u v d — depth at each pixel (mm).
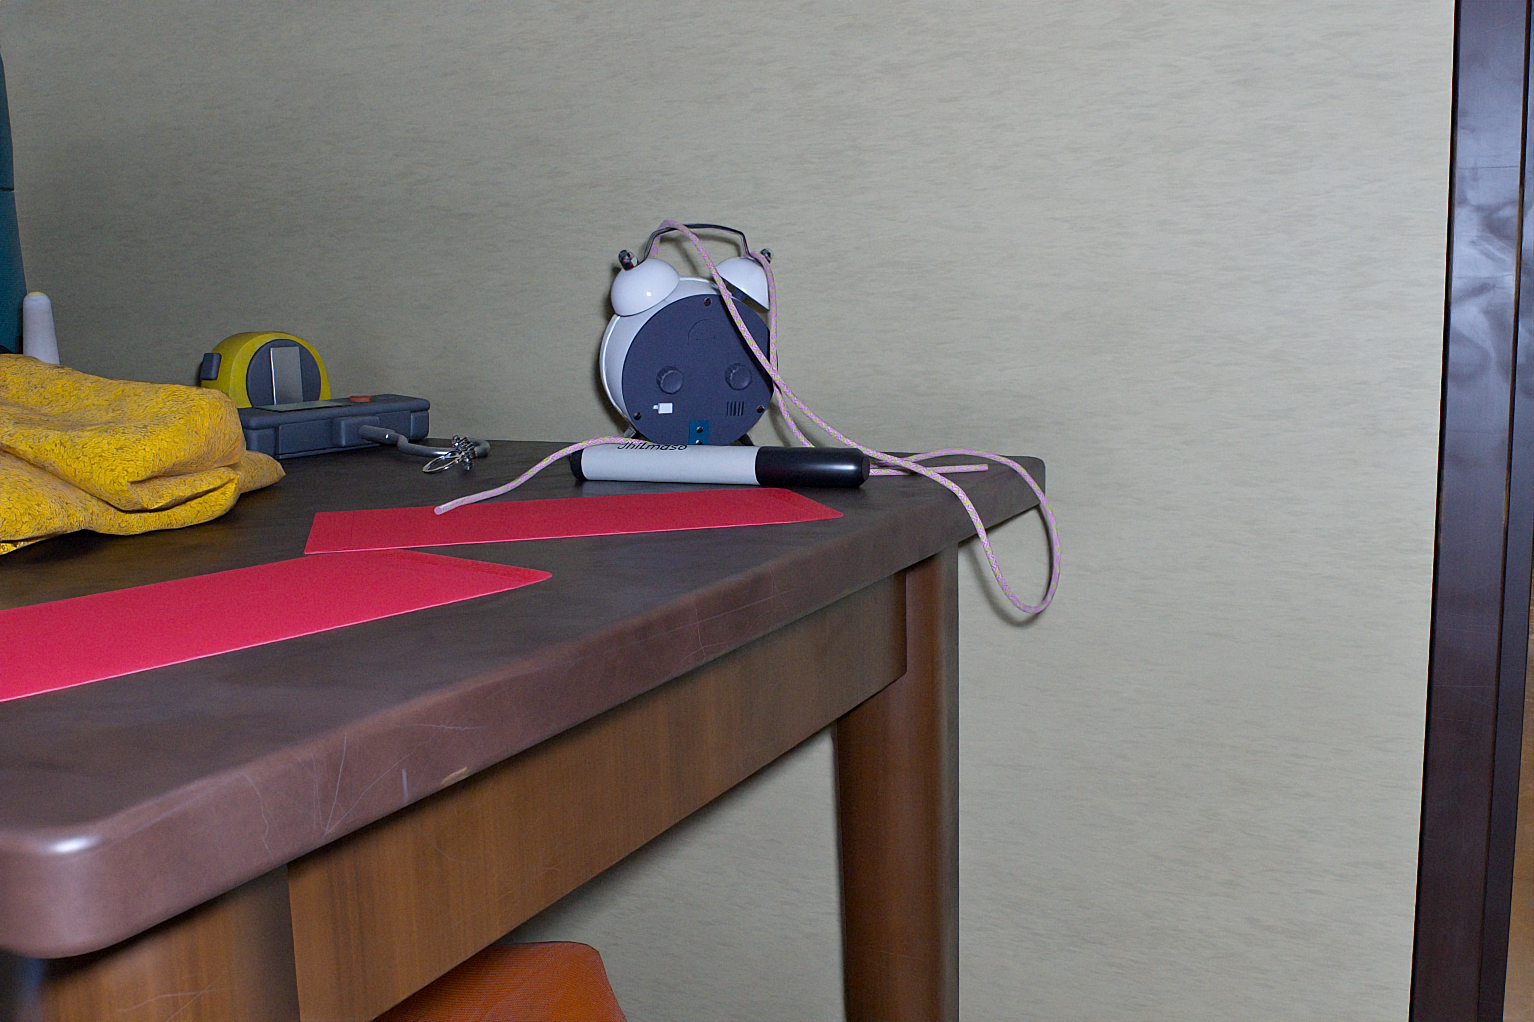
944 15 713
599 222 820
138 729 273
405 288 889
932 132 725
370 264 899
